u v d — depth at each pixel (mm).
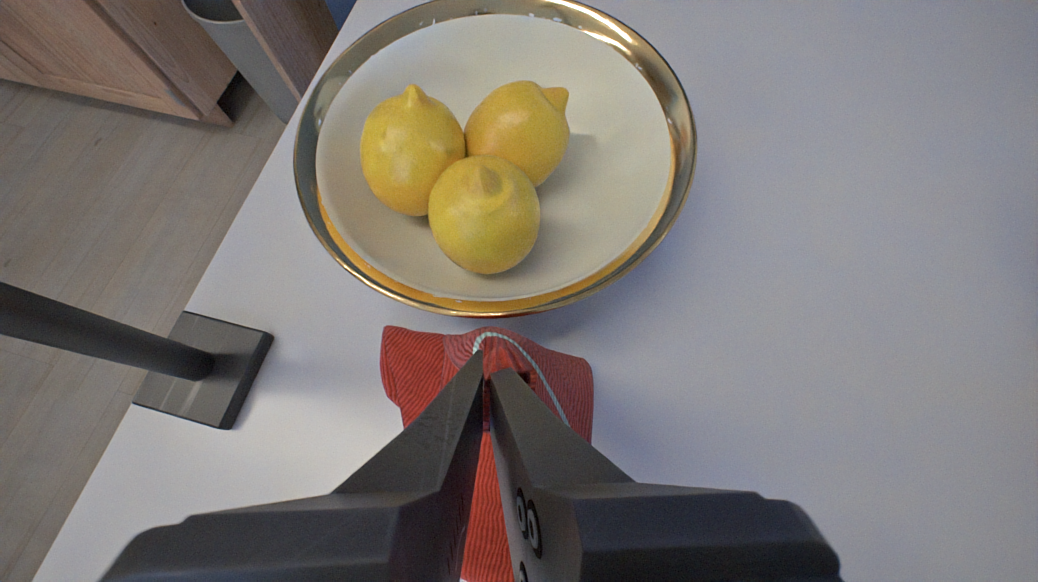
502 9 302
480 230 221
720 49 370
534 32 308
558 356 211
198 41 1141
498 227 222
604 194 298
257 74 1119
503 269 252
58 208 1239
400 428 265
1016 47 362
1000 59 357
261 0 862
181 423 270
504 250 232
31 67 1186
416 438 81
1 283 165
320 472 257
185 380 267
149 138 1322
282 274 304
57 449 1001
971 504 242
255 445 264
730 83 356
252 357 272
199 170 1274
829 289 290
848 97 347
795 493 247
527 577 79
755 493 51
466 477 93
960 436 255
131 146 1312
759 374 271
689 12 386
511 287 261
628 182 286
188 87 1143
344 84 282
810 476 250
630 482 70
